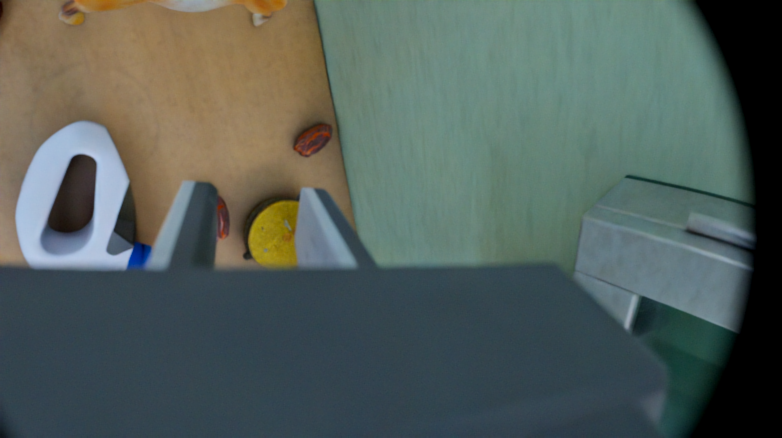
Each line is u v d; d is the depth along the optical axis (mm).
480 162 262
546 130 211
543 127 212
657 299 135
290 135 367
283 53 340
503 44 212
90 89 259
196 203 83
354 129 377
